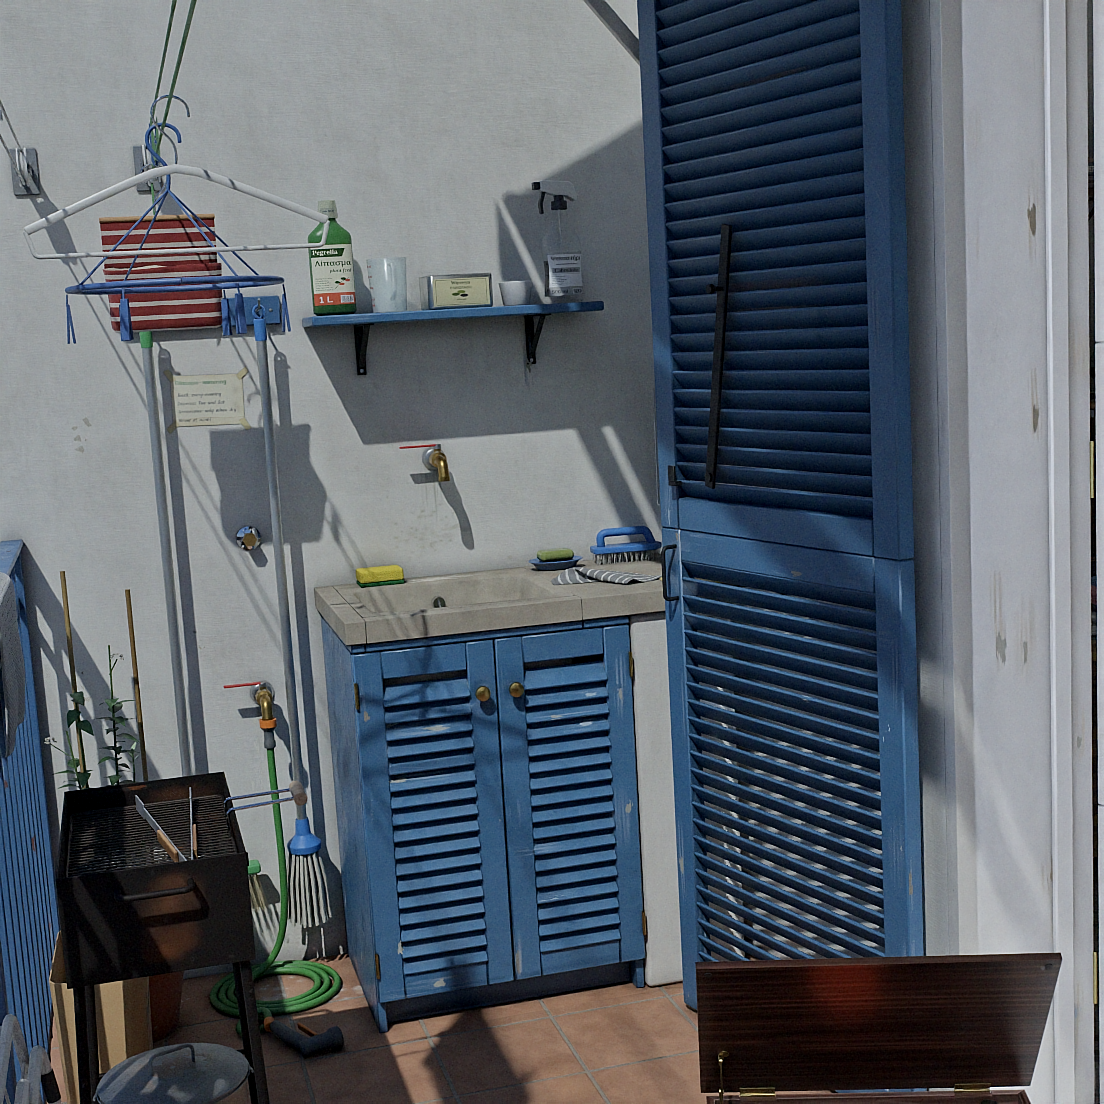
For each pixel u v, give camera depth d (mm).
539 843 3144
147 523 3301
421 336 3409
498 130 3398
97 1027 2726
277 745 3436
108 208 3202
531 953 3163
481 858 3108
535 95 3411
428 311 3225
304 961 3460
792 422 2654
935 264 2400
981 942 2540
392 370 3401
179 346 3274
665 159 2863
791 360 2633
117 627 3312
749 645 2817
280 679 3419
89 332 3222
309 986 3364
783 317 2632
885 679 2510
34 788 3195
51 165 3162
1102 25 2362
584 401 3527
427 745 3050
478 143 3390
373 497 3425
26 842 2796
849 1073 2252
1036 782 2531
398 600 3375
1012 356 2422
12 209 3153
